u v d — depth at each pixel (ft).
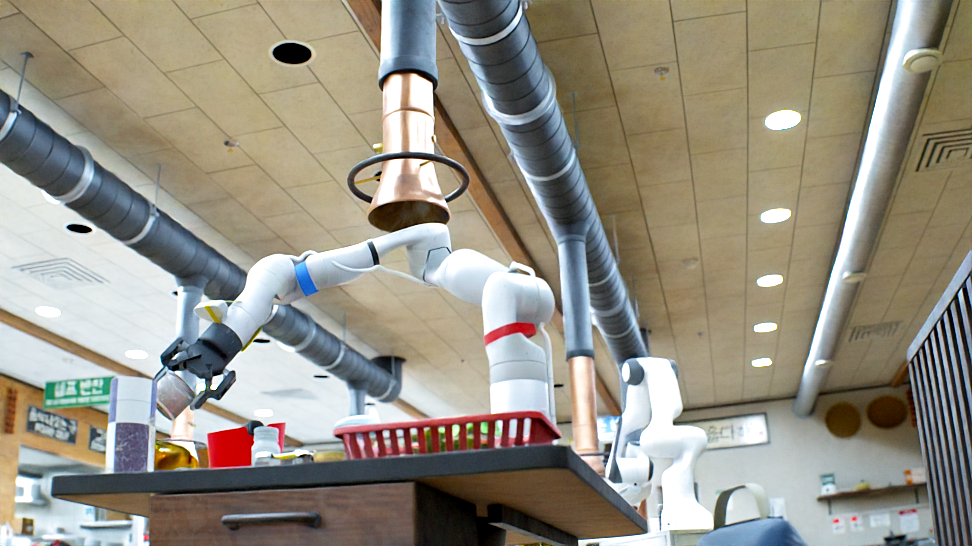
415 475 3.937
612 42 12.593
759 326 25.377
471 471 3.889
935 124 15.017
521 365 4.918
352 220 17.614
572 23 12.148
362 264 6.180
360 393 23.791
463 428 4.154
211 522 4.070
